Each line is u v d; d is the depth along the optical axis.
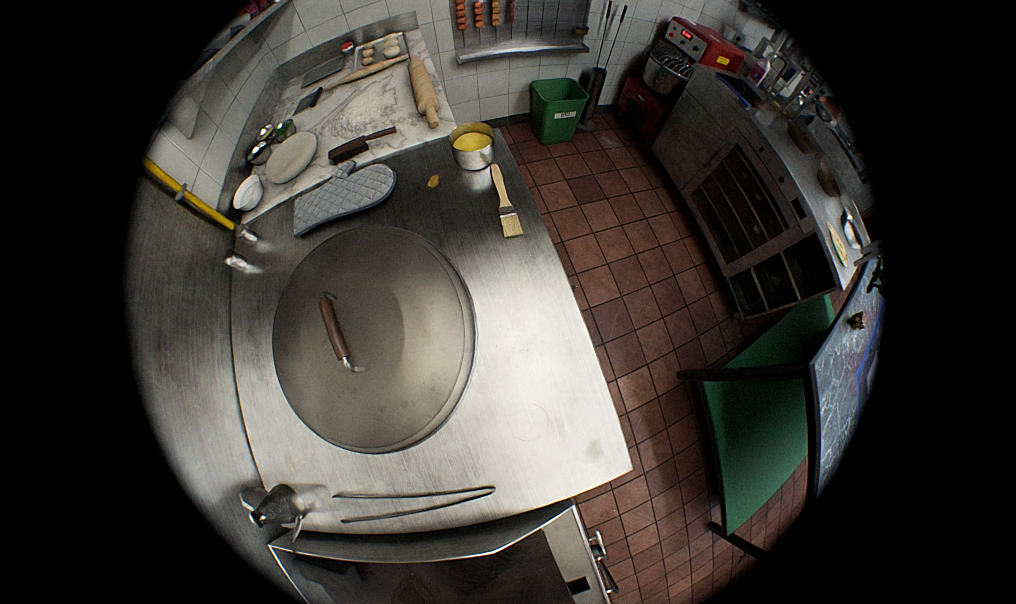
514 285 0.524
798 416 0.951
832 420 0.372
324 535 0.357
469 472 0.421
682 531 0.990
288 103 0.757
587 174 1.684
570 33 1.131
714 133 1.048
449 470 0.422
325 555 0.275
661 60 1.286
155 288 0.248
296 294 0.478
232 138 0.538
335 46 0.805
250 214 0.588
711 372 1.010
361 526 0.369
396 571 0.334
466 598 0.315
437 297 0.481
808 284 0.842
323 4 0.570
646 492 1.110
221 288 0.483
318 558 0.306
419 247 0.513
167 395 0.218
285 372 0.432
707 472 1.112
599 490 1.132
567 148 1.753
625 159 1.739
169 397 0.222
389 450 0.410
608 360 1.345
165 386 0.221
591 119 1.861
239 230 0.495
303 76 0.828
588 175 1.685
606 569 0.560
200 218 0.417
